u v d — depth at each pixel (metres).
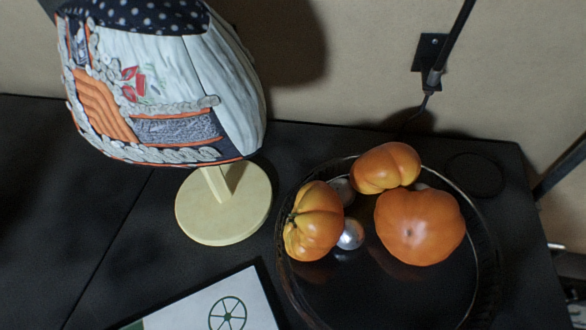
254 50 0.473
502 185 0.447
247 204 0.449
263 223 0.445
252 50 0.474
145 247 0.434
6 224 0.472
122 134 0.271
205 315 0.364
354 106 0.524
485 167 0.469
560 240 0.730
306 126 0.558
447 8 0.371
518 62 0.407
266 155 0.522
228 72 0.237
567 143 0.498
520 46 0.390
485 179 0.456
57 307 0.391
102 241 0.444
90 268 0.420
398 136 0.519
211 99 0.232
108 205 0.481
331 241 0.340
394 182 0.372
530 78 0.422
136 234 0.447
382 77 0.467
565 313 0.351
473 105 0.475
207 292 0.380
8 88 0.678
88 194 0.496
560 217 0.658
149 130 0.254
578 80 0.411
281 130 0.556
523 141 0.512
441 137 0.541
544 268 0.382
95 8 0.221
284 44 0.455
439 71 0.372
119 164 0.531
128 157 0.309
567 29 0.364
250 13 0.426
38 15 0.501
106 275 0.412
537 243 0.401
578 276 0.723
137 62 0.220
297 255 0.365
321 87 0.505
